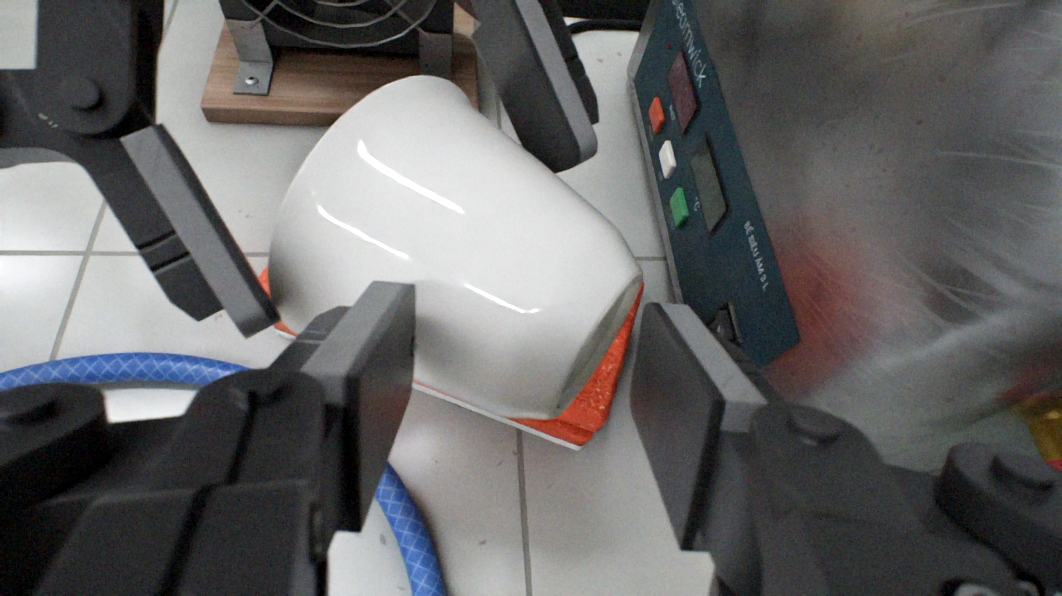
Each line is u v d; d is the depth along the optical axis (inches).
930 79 5.22
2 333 9.46
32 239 10.33
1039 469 2.05
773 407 2.47
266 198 11.49
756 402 2.58
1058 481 2.09
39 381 8.77
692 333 3.33
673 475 3.04
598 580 9.02
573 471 9.79
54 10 3.26
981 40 4.71
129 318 9.91
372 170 4.13
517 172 4.39
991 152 4.63
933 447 6.88
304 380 2.32
